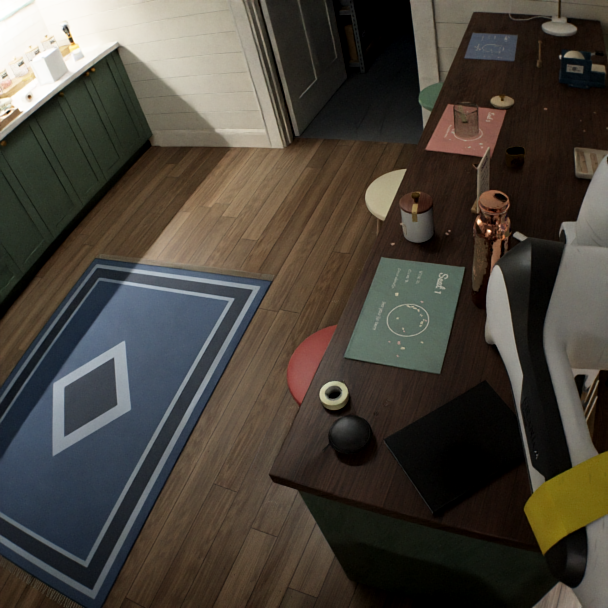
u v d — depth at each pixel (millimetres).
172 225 3147
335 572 1669
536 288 346
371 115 3526
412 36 4388
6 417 2423
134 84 3494
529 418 322
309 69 3449
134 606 1705
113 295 2839
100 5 3033
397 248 1288
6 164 2731
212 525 1872
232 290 2658
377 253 1291
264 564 1736
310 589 1646
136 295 2795
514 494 840
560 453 286
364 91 3792
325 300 2486
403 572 1296
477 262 1027
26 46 3213
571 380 316
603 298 336
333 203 2951
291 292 2566
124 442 2191
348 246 2694
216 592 1697
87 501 2030
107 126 3392
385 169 3068
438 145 1539
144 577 1776
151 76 3385
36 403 2442
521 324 347
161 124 3713
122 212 3381
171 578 1758
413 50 4166
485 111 1624
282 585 1674
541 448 301
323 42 3542
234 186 3276
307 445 994
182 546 1836
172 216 3210
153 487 2021
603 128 1458
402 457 925
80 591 1768
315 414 1035
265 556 1756
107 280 2938
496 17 2188
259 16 2830
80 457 2182
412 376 1044
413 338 1100
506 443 895
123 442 2192
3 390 2550
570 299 341
